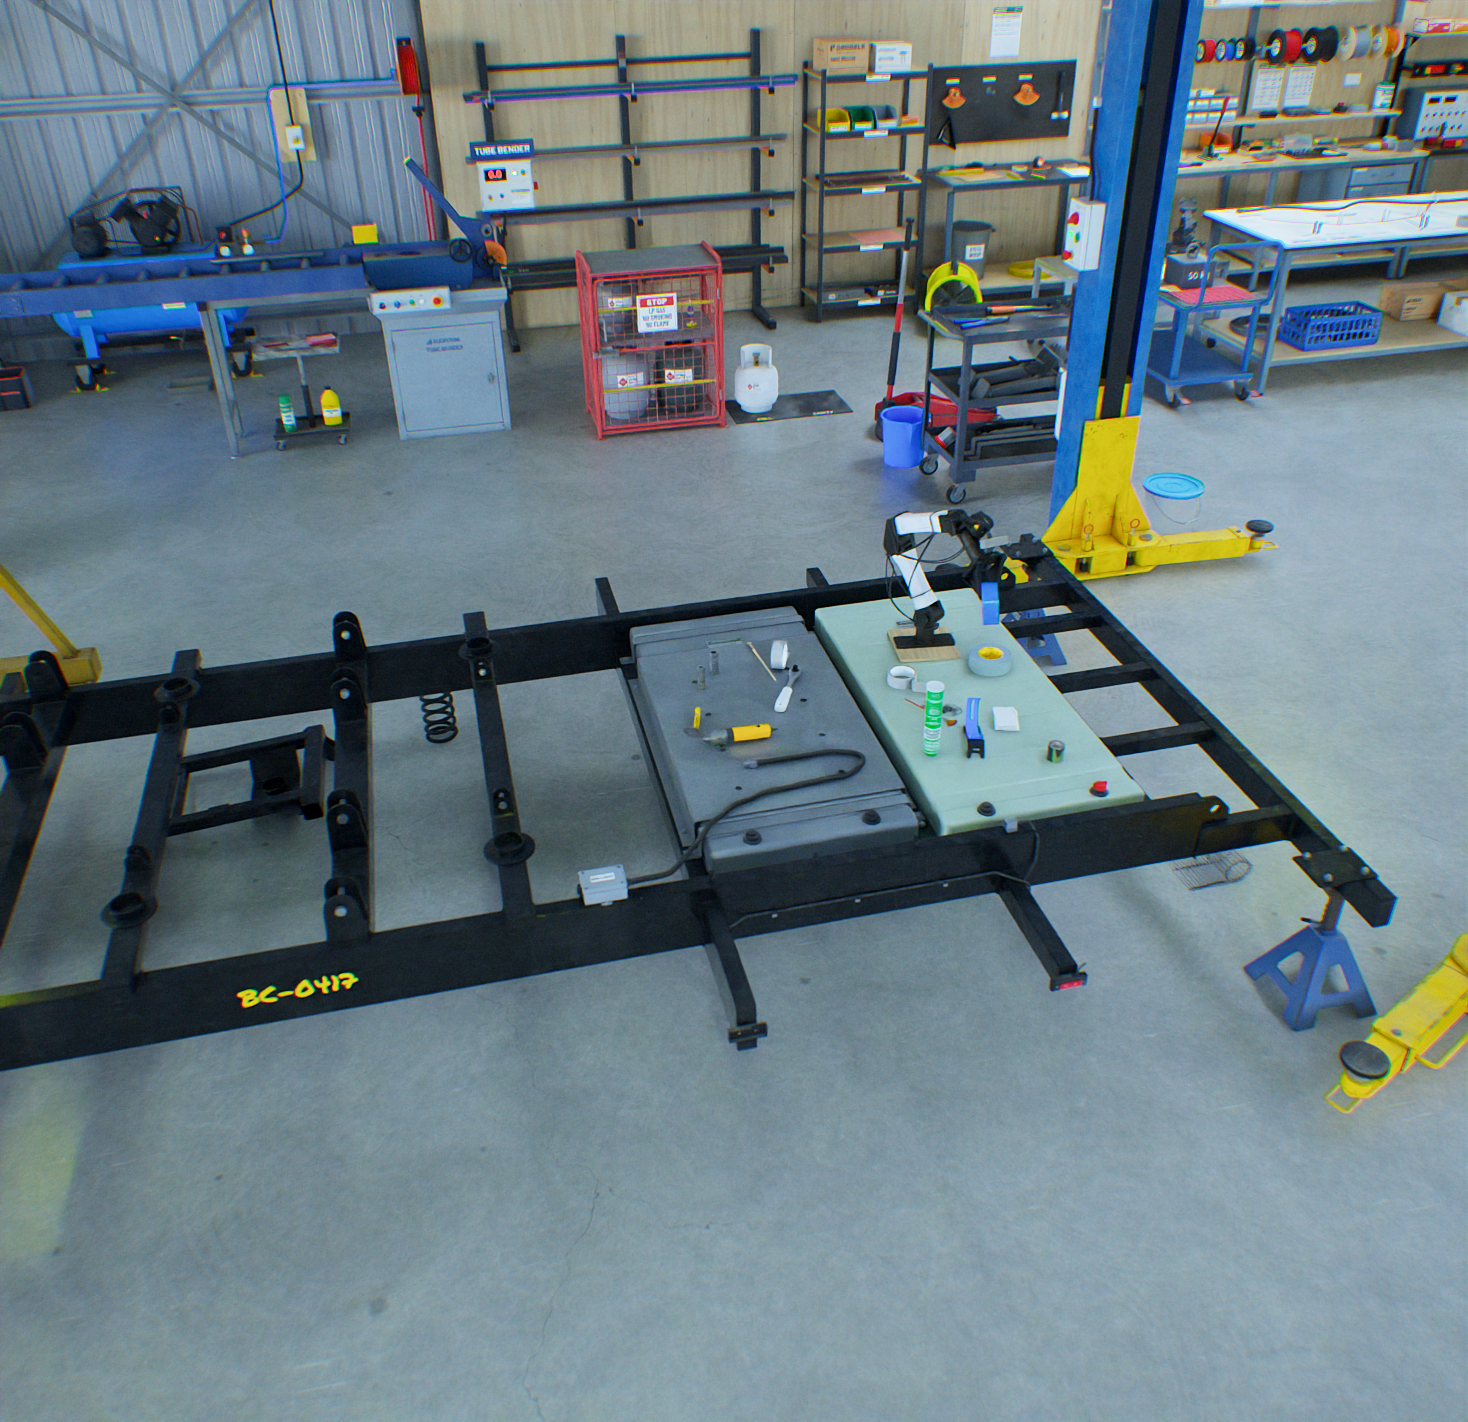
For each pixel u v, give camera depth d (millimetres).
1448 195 8485
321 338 7491
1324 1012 3800
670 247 7607
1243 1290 3075
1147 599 5901
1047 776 3829
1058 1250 3173
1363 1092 3457
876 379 8431
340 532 6663
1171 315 9450
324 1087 3641
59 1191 3372
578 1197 3326
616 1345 2993
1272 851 4410
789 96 9050
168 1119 3559
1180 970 3953
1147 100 5118
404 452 7550
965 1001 3864
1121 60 5065
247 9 8246
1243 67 9587
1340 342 8046
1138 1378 2904
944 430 6862
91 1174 3414
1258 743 4940
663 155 9065
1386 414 7739
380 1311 3075
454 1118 3542
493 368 7599
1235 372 7916
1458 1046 3577
